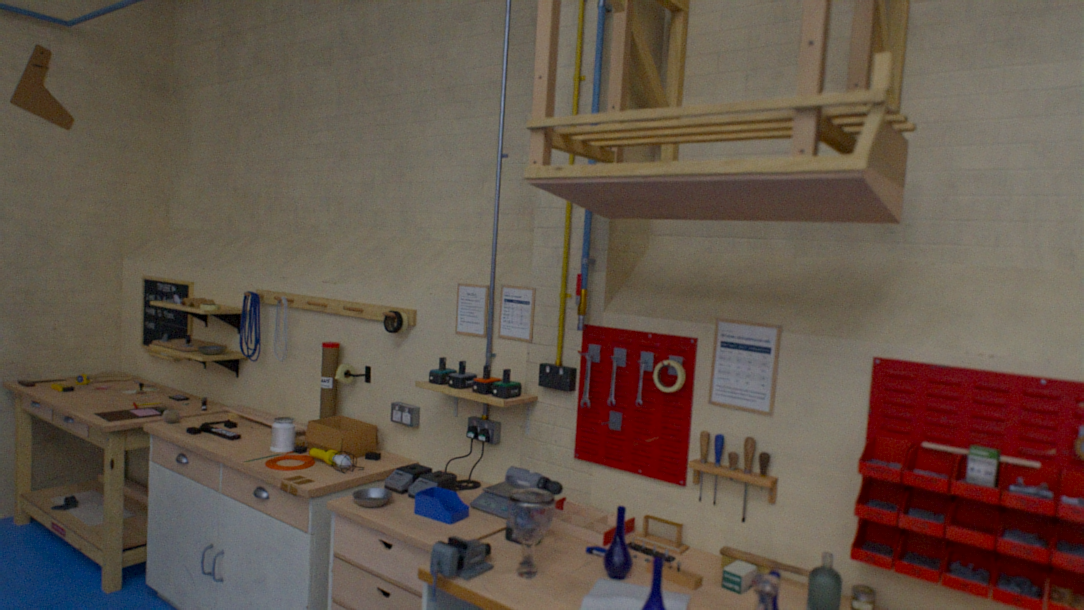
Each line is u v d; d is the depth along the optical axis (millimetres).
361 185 3834
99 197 4740
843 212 1866
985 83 2117
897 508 1848
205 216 4810
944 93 2181
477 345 2947
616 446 2528
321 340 3577
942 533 1773
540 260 2744
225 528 3109
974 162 2137
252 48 4436
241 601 3042
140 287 4745
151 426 3461
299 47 4145
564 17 2657
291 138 4207
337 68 3939
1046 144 2031
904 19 2199
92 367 4800
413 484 2697
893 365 1991
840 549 2099
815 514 2140
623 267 2662
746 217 2100
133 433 3653
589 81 2596
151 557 3531
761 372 2225
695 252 2681
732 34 2581
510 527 2328
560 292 2655
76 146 4606
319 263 3746
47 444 4628
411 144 3596
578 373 2647
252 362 3955
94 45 4635
